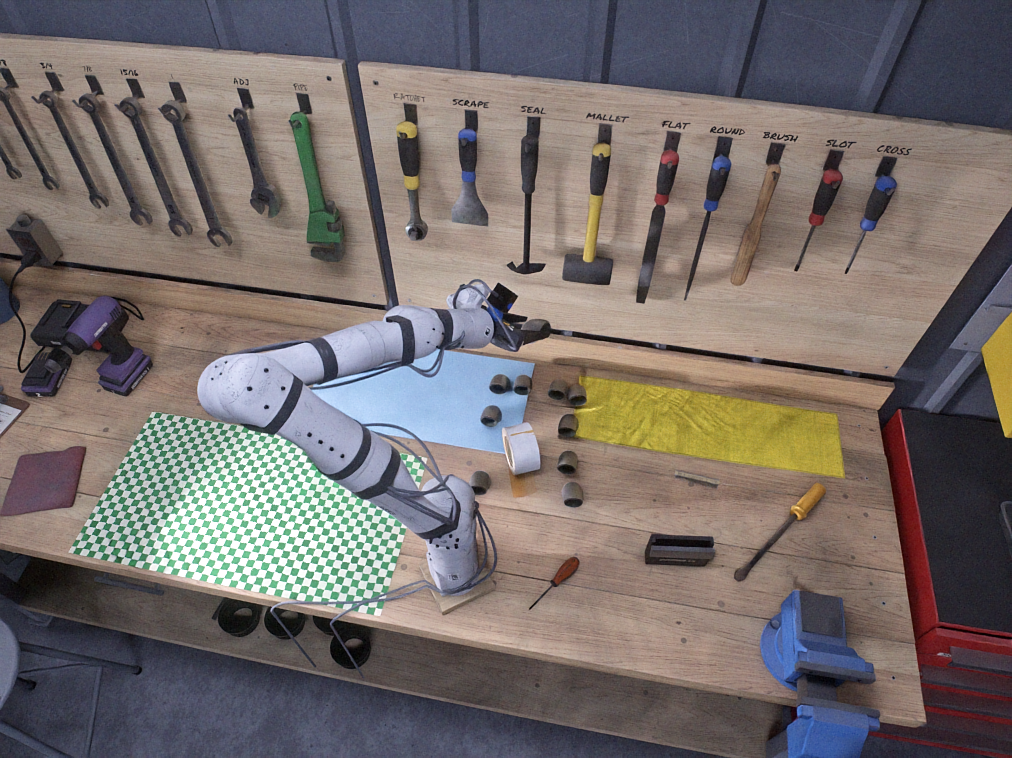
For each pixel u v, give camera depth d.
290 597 1.395
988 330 1.441
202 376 0.898
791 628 1.266
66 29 1.312
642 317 1.582
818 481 1.559
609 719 1.923
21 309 1.891
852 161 1.187
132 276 1.840
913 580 1.484
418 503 1.053
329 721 2.076
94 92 1.358
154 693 2.121
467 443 1.619
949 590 1.400
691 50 1.131
